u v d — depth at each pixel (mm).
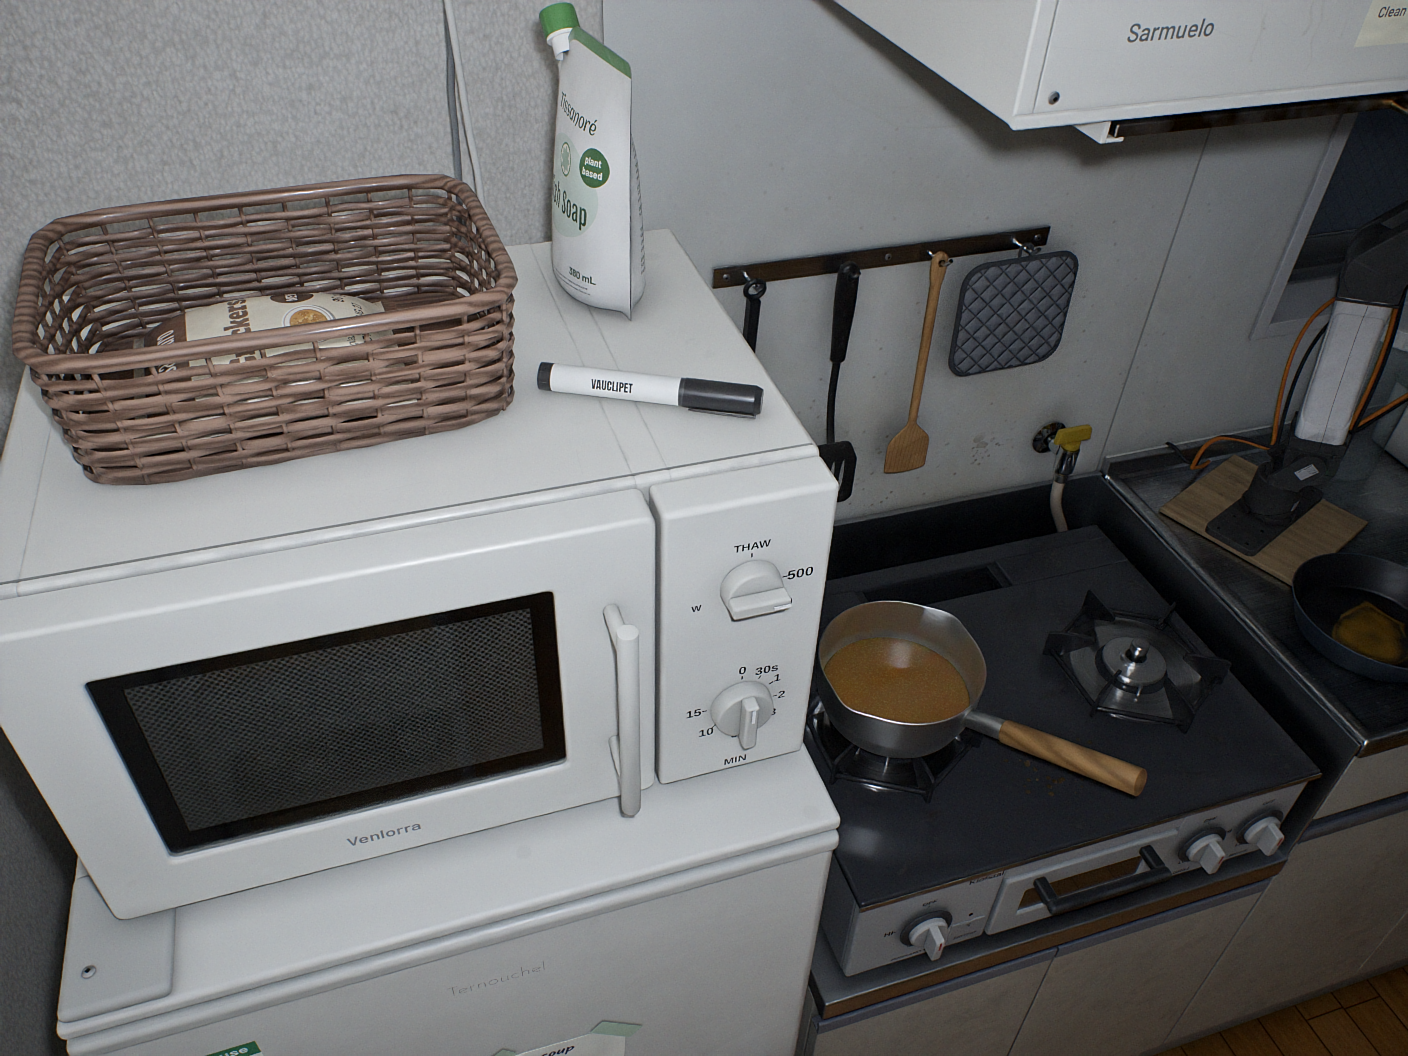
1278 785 1217
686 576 615
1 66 847
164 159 925
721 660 671
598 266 711
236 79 904
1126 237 1308
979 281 1244
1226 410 1570
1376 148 1517
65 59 858
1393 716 1238
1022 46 560
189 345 534
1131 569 1477
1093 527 1542
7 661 509
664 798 746
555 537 567
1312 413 1360
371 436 617
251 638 545
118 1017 624
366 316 560
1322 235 1587
